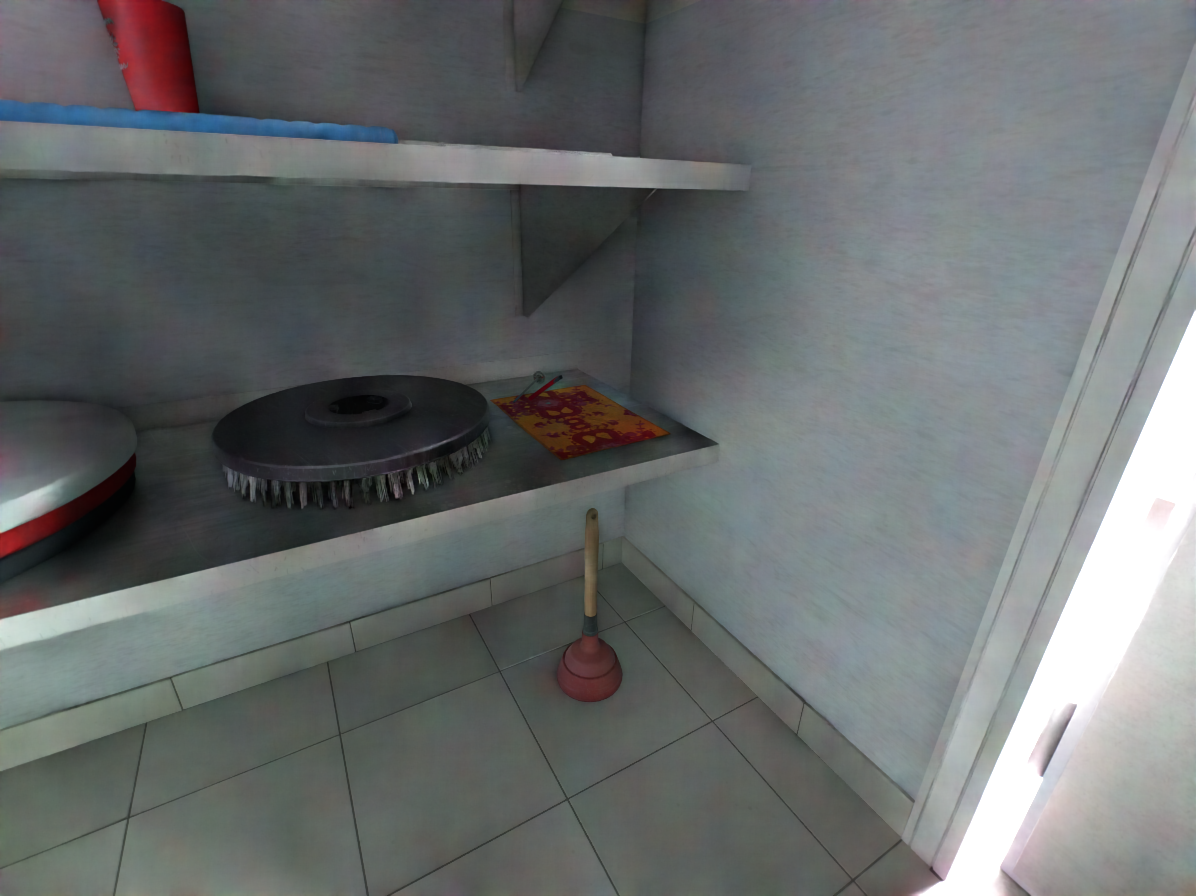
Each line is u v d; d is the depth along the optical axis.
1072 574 0.591
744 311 0.941
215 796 0.894
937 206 0.647
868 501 0.800
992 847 0.839
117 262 0.779
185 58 0.681
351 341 0.966
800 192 0.803
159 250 0.797
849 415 0.801
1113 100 0.502
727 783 0.927
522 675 1.131
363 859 0.813
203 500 0.666
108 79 0.713
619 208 0.750
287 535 0.601
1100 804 0.680
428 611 1.234
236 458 0.644
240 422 0.740
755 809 0.888
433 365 1.052
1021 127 0.564
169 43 0.660
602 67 1.013
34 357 0.771
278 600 1.064
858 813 0.885
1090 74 0.512
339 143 0.477
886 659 0.823
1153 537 1.641
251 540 0.591
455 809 0.881
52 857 0.809
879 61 0.674
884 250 0.711
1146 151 0.490
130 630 0.954
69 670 0.929
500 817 0.871
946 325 0.663
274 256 0.867
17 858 0.807
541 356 1.154
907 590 0.772
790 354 0.873
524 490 0.702
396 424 0.739
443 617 1.259
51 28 0.675
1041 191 0.560
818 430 0.853
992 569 0.668
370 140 0.580
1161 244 0.487
